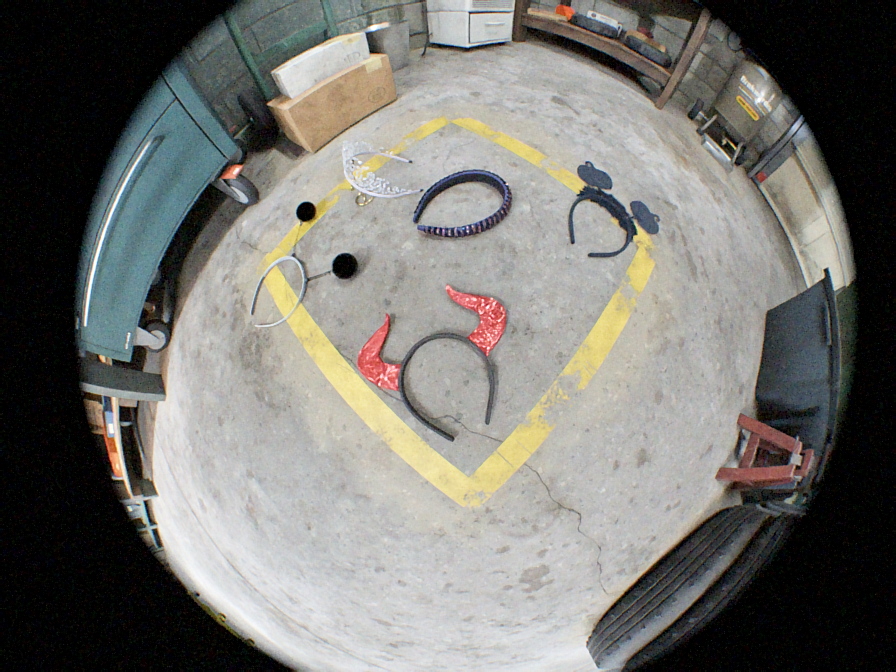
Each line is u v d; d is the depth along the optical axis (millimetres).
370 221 386
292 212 399
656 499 268
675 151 475
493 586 239
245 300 356
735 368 318
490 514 281
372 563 249
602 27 369
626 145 454
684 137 517
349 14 282
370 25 391
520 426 312
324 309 350
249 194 357
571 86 534
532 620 200
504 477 295
